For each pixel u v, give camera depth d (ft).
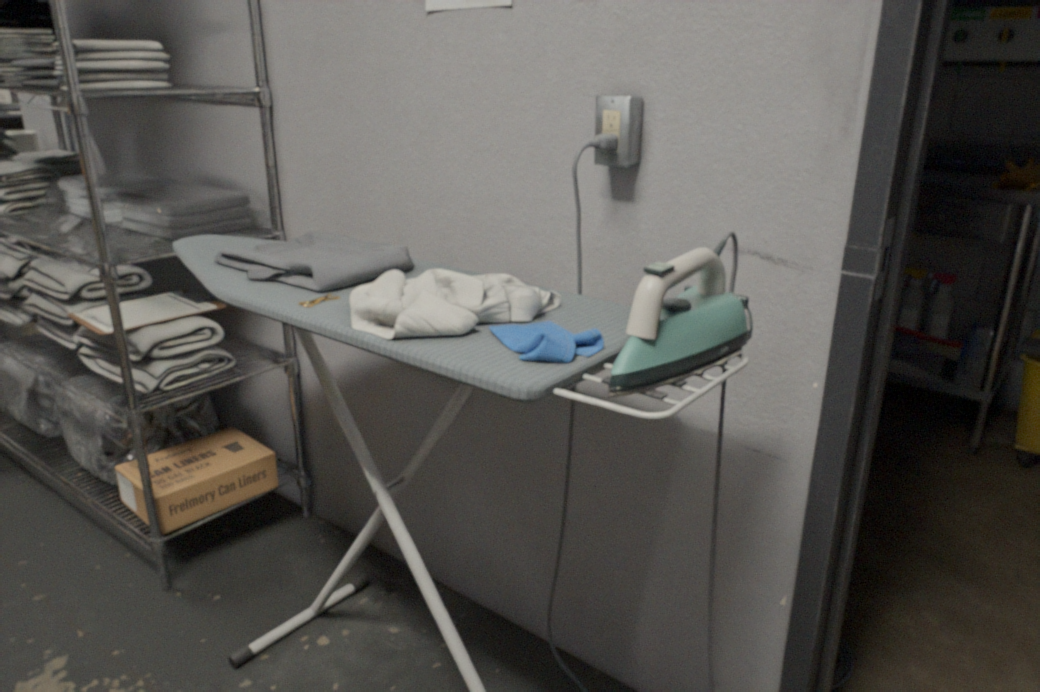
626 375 3.141
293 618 6.118
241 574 6.772
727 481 4.612
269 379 7.520
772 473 4.413
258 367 6.848
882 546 7.220
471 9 4.849
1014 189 7.914
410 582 6.681
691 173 4.229
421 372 6.084
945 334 9.865
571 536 5.543
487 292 3.880
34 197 7.501
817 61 3.681
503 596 6.196
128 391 5.924
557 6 4.467
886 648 5.974
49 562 6.921
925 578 6.781
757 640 4.785
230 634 6.072
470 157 5.179
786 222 3.978
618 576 5.364
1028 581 6.754
